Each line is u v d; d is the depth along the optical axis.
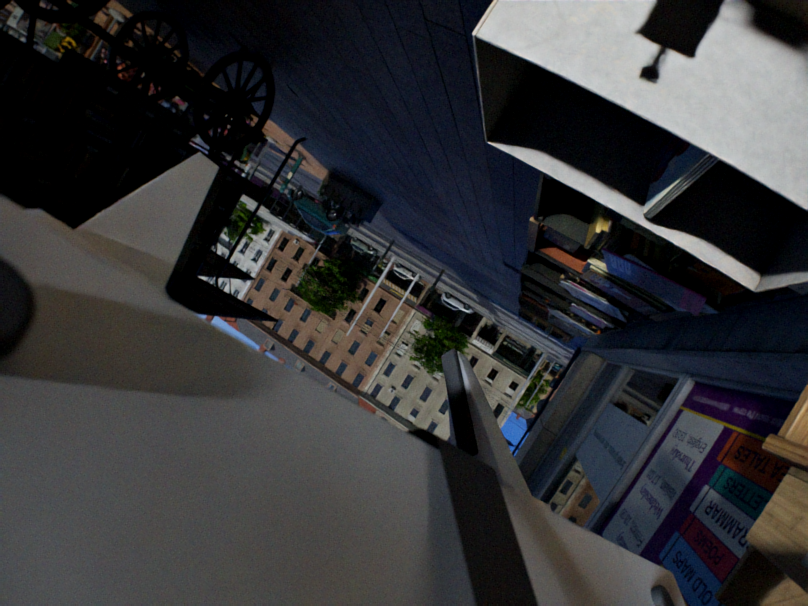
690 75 0.280
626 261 1.176
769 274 0.417
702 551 1.738
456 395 0.111
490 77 0.383
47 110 2.961
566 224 1.456
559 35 0.297
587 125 0.468
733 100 0.275
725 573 1.522
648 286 1.269
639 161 0.457
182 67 4.855
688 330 2.684
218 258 6.000
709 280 1.069
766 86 0.271
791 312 1.621
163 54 4.553
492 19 0.306
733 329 2.064
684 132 0.280
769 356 1.581
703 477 2.083
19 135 2.752
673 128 0.281
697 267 1.040
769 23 0.272
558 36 0.297
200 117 3.909
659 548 2.067
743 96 0.274
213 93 4.211
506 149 0.482
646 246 1.183
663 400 4.179
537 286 2.776
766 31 0.272
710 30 0.279
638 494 2.666
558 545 0.056
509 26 0.304
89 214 3.379
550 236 1.709
